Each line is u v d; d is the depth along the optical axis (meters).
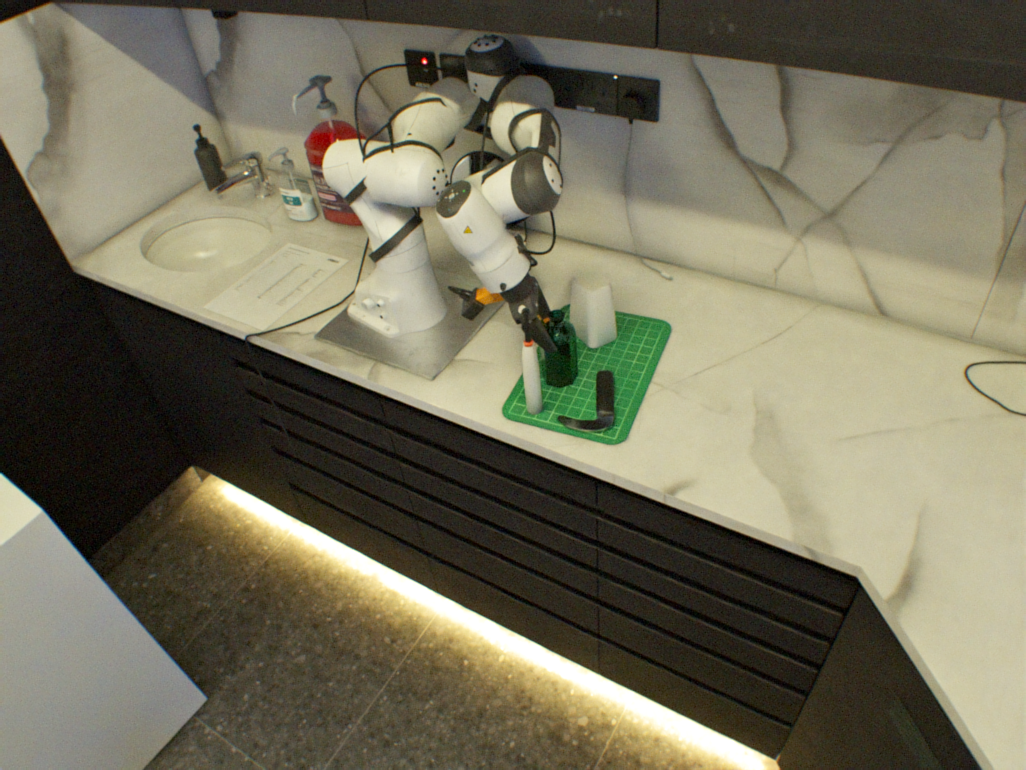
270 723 1.926
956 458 1.190
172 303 1.734
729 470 1.220
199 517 2.471
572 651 1.835
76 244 1.920
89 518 2.215
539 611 1.788
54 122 1.768
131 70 1.902
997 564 1.040
